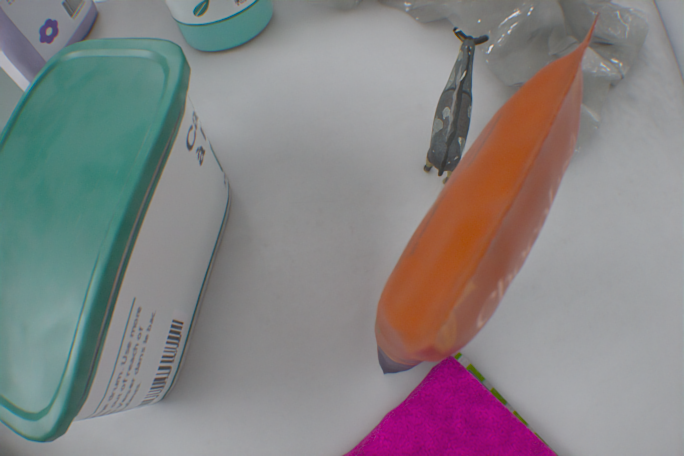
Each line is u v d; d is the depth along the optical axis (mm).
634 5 335
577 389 231
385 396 235
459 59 231
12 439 219
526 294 250
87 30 322
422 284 73
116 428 227
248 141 282
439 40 307
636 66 306
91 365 138
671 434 216
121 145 149
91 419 228
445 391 222
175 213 187
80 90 160
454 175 96
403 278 83
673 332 238
